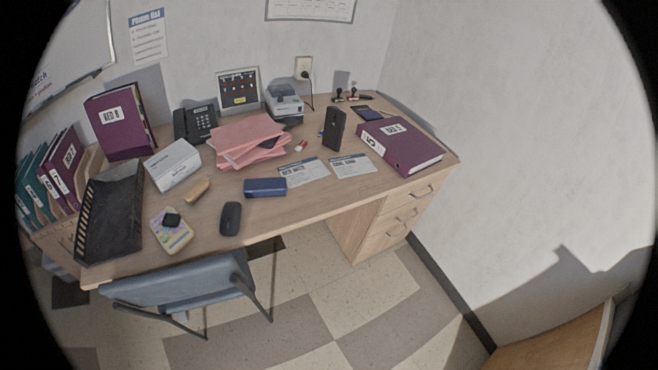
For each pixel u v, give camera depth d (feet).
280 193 2.041
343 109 3.480
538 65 1.617
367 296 3.821
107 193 1.644
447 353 3.062
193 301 1.980
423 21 2.798
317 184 2.270
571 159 1.584
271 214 1.936
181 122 2.284
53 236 1.294
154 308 2.775
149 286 1.119
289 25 2.656
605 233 1.195
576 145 1.485
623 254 0.894
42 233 1.089
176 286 1.307
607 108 0.973
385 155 2.667
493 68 2.183
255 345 2.885
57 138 1.247
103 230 1.361
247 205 1.957
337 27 3.006
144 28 1.569
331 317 3.462
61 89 1.061
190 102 2.713
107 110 1.510
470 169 3.024
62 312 1.509
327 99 3.662
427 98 3.354
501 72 2.105
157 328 2.542
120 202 1.628
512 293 2.589
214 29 2.170
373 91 4.257
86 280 0.980
